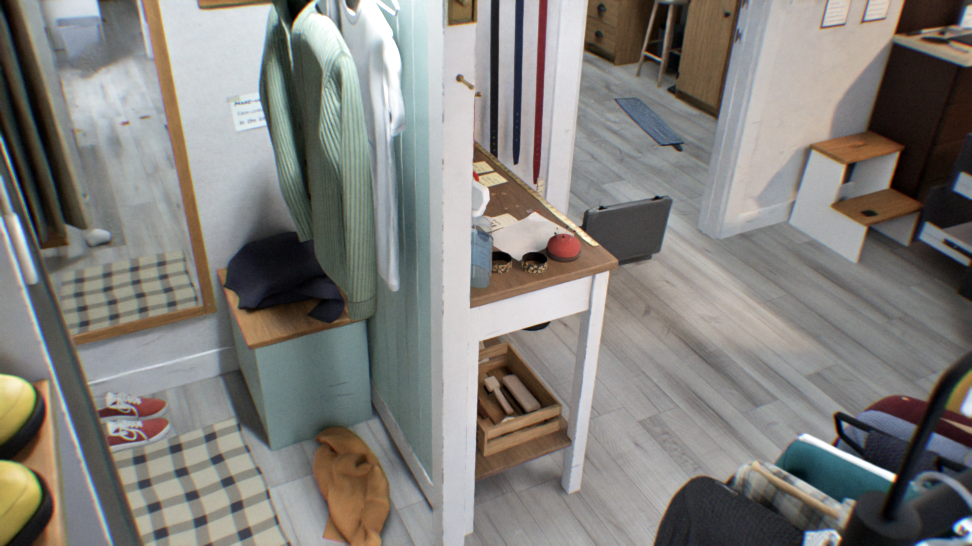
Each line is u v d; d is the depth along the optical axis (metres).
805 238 3.918
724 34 4.919
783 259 3.745
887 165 3.876
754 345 3.183
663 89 5.631
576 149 4.719
